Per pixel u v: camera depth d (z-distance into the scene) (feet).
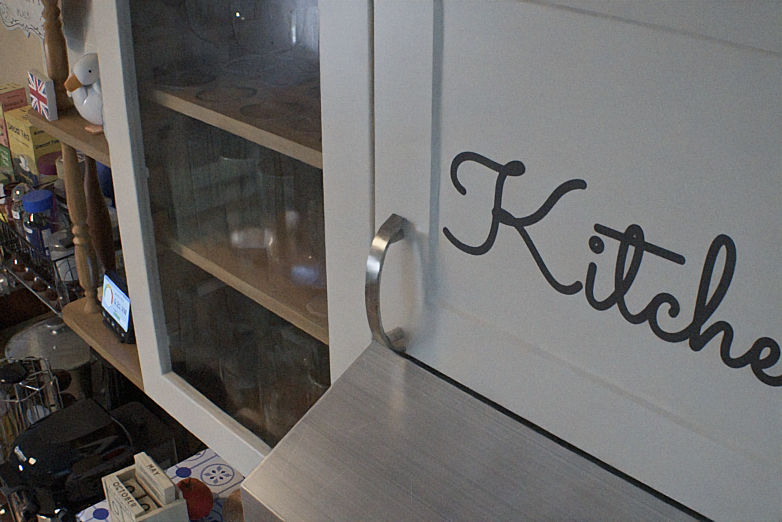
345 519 2.318
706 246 1.793
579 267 2.062
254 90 3.455
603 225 1.972
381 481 2.362
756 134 1.630
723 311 1.810
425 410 2.470
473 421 2.394
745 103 1.626
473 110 2.144
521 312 2.246
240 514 4.139
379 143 2.405
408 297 2.526
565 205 2.033
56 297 5.730
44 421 4.474
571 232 2.046
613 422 2.111
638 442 2.072
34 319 7.709
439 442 2.385
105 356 4.499
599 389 2.112
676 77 1.718
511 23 1.973
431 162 2.287
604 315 2.052
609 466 2.181
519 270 2.205
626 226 1.927
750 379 1.810
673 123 1.758
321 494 2.394
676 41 1.690
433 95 2.206
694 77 1.688
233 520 4.125
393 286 2.559
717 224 1.757
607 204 1.945
